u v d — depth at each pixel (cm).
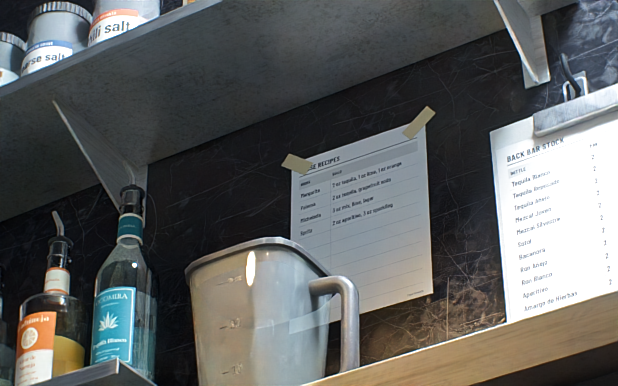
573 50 186.4
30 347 187.0
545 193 175.6
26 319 189.8
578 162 175.5
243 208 201.6
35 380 184.1
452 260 179.9
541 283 169.3
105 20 203.7
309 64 198.7
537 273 170.2
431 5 190.1
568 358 88.3
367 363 178.7
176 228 206.1
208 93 203.0
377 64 199.0
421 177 188.5
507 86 188.9
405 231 185.5
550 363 88.7
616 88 176.8
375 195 190.8
